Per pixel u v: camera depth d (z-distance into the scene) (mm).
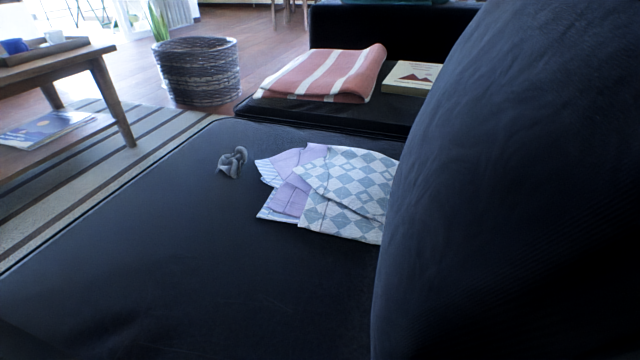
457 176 164
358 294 291
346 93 691
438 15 904
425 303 162
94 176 1153
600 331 109
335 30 1024
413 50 979
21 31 2000
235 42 1660
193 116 1580
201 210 393
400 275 188
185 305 287
